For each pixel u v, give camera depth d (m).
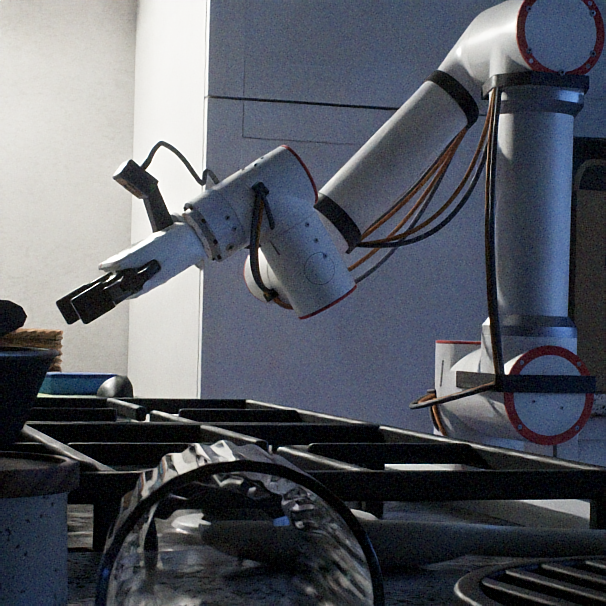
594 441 2.688
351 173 1.996
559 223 1.908
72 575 0.617
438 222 2.609
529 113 1.904
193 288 2.541
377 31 2.581
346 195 1.983
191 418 1.270
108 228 3.047
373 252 2.052
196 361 2.507
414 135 2.008
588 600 0.492
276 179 1.844
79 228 3.031
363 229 2.003
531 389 1.870
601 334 2.727
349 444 0.931
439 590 0.602
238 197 1.831
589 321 2.718
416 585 0.613
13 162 2.995
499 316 1.914
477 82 2.020
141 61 3.004
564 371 1.890
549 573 0.548
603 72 2.999
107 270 1.843
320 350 2.548
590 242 2.720
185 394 2.575
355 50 2.570
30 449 0.875
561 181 1.910
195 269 2.531
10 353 0.789
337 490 0.745
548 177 1.902
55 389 2.118
